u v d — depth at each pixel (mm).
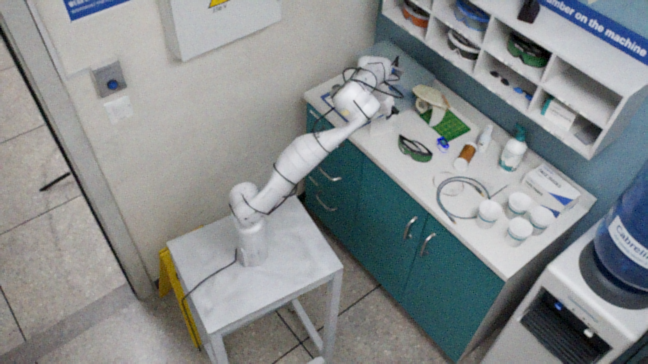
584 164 1894
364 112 1368
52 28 1513
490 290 1894
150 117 1948
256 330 2561
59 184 3062
